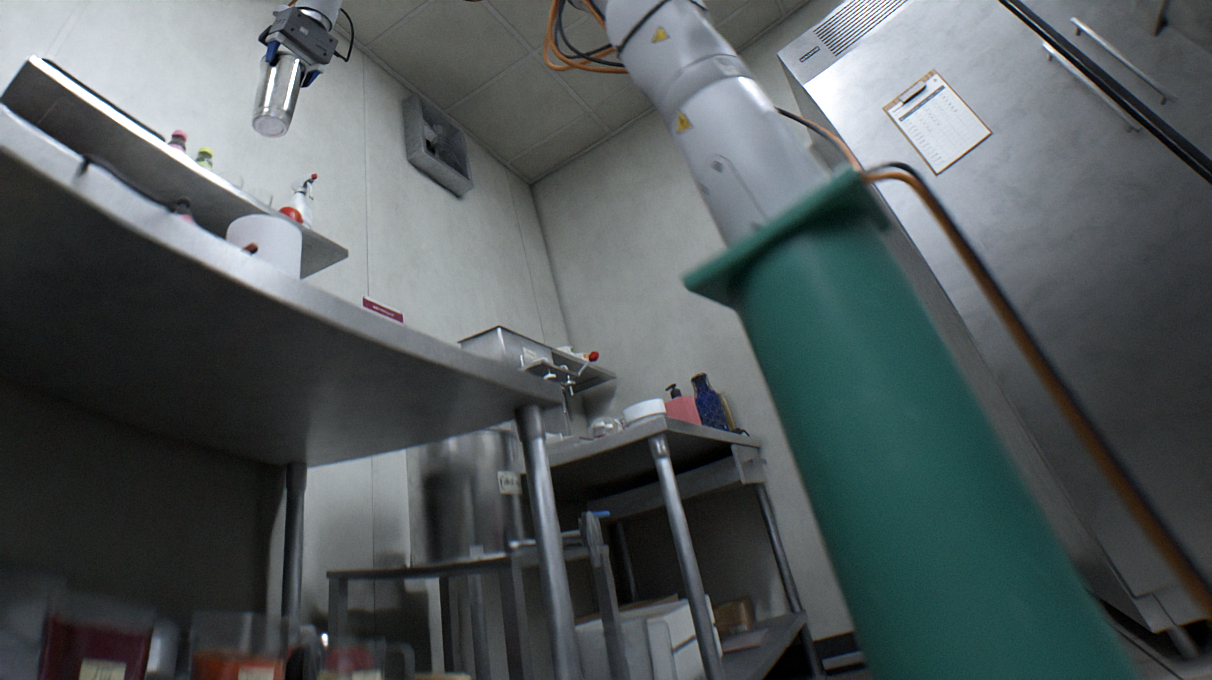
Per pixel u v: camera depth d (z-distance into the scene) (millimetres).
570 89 2965
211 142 1662
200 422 874
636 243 2641
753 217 338
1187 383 457
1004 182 1014
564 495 1582
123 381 759
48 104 1146
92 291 578
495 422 879
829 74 1673
